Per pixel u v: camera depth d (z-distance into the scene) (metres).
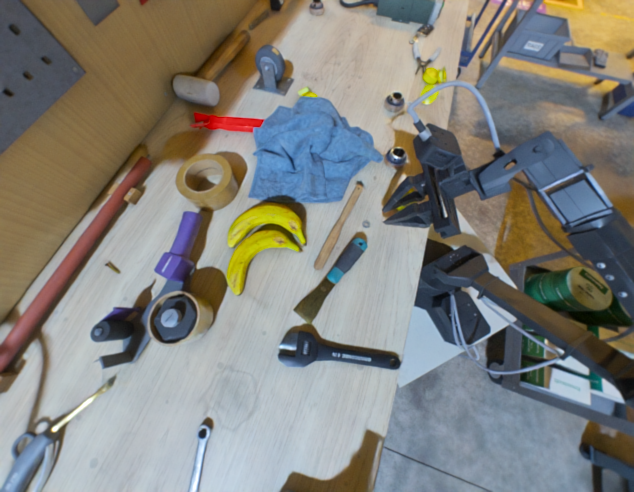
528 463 0.990
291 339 0.353
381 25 0.668
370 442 0.316
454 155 0.251
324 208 0.448
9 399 0.336
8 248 0.353
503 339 1.174
